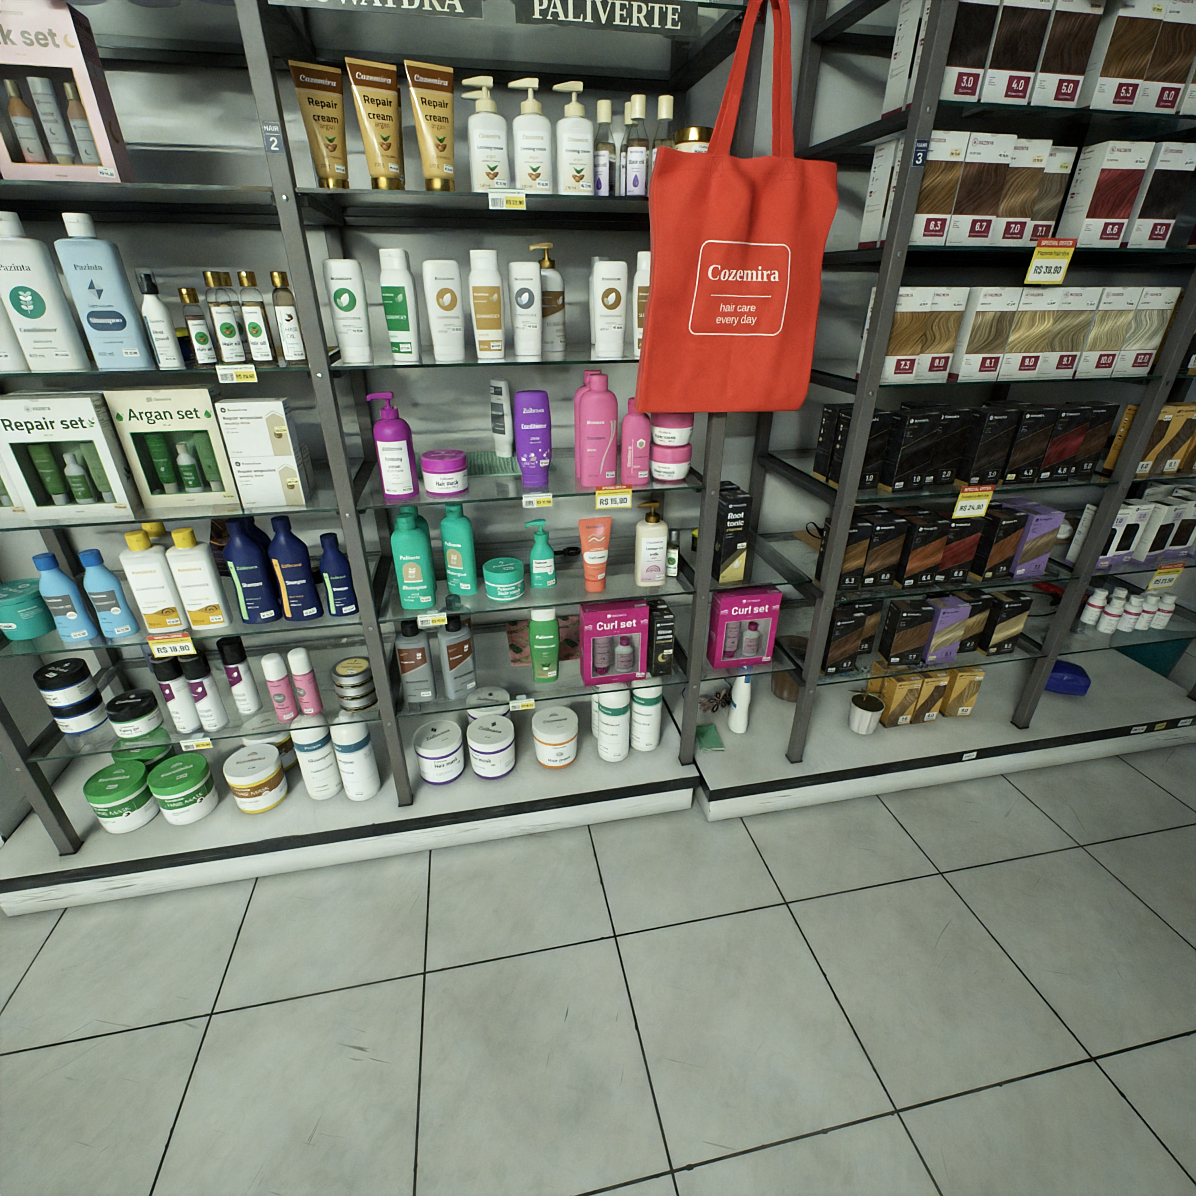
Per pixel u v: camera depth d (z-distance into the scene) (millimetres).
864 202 1452
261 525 1517
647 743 1655
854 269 1519
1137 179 1139
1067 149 1154
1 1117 1042
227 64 1104
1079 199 1171
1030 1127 1031
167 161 1172
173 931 1342
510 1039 1150
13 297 926
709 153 980
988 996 1220
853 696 1749
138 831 1425
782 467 1551
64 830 1340
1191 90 1080
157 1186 963
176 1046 1140
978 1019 1182
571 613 1810
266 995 1221
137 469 1107
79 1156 996
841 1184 965
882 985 1239
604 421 1198
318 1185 964
